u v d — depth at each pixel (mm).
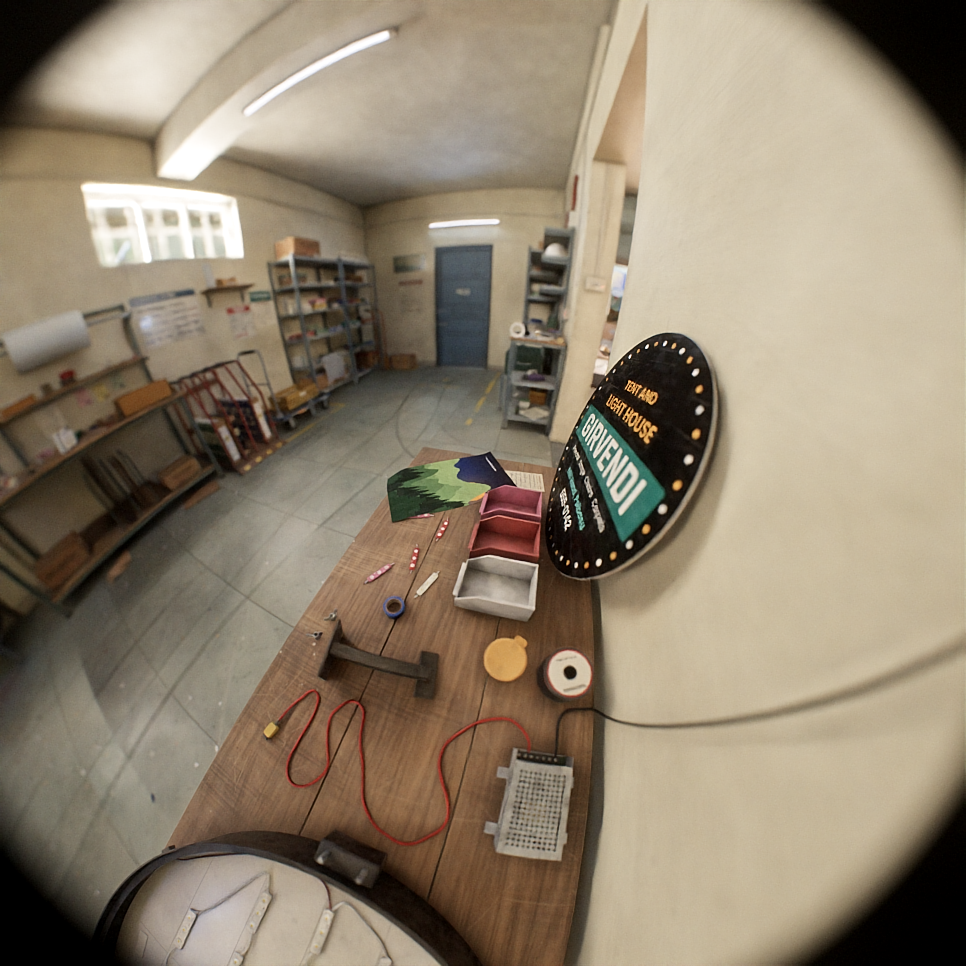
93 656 437
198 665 625
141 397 948
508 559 550
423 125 1197
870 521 62
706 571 236
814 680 70
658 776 161
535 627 488
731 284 199
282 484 1628
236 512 1368
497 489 782
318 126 984
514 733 321
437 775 265
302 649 418
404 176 2098
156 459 1427
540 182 2164
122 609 673
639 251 475
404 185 2336
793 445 138
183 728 423
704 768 117
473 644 461
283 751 256
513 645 411
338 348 3581
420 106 960
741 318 194
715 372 256
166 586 858
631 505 364
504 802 222
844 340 76
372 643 450
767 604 138
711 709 150
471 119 1133
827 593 85
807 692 70
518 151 1568
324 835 164
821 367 102
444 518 752
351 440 2152
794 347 128
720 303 228
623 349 630
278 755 249
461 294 3620
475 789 248
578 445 708
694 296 286
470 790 247
